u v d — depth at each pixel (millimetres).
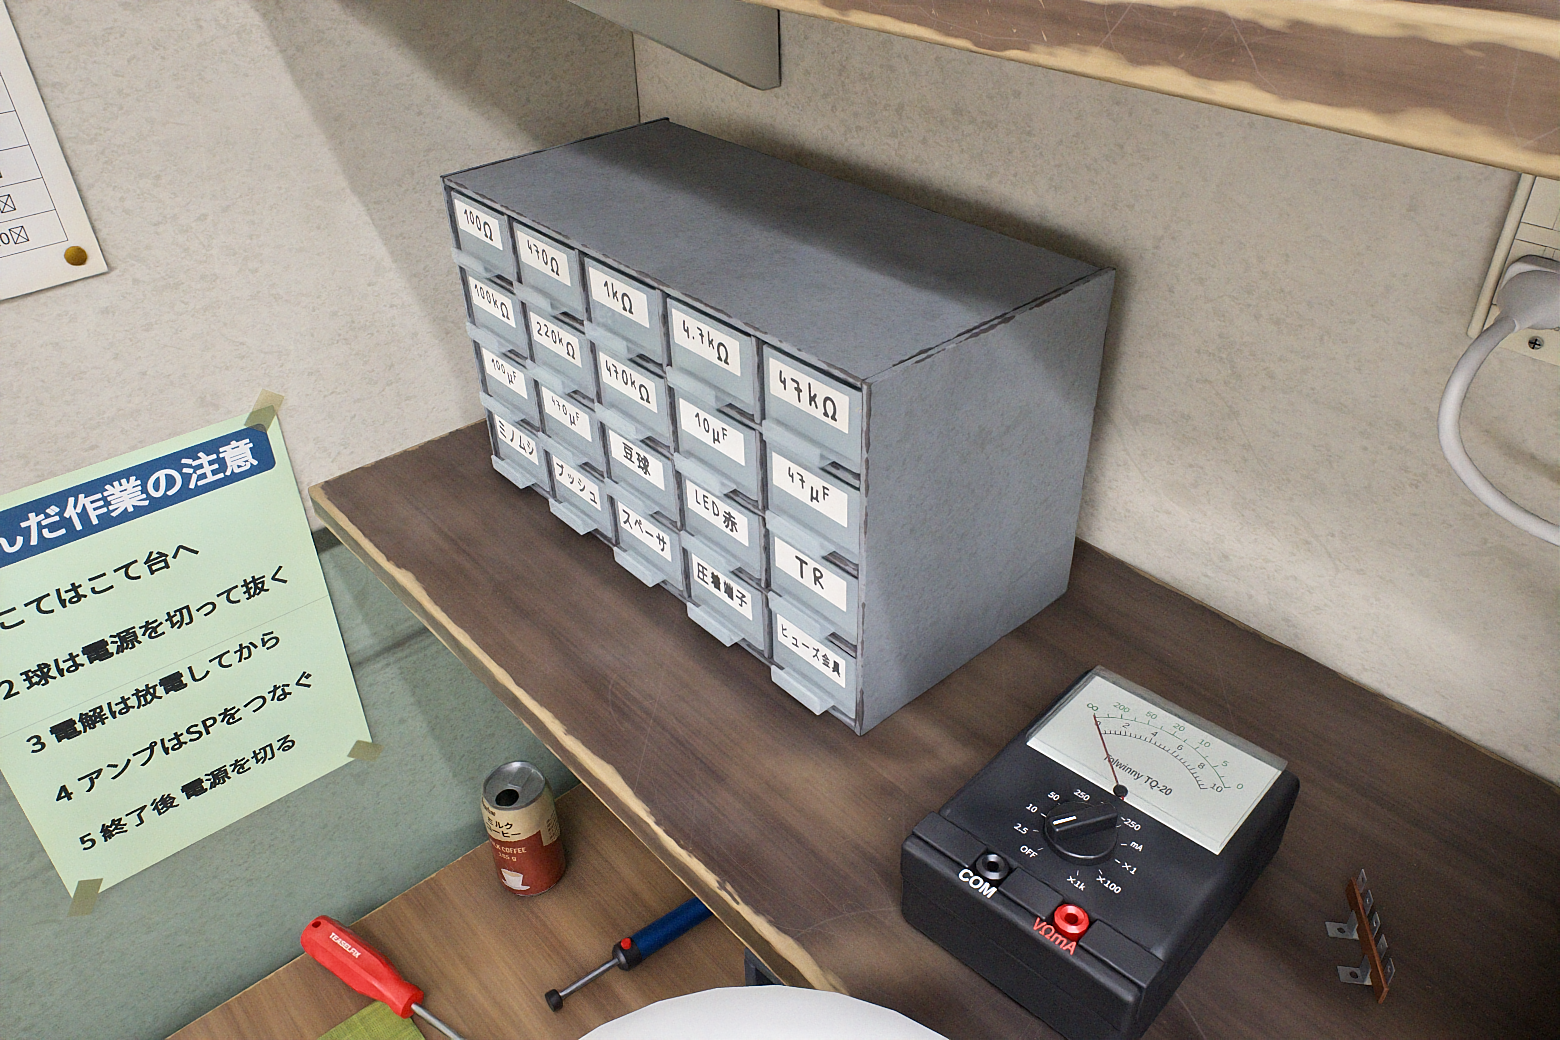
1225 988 419
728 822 486
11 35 550
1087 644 572
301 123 658
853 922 445
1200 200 514
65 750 717
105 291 626
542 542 652
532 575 627
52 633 681
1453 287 448
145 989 837
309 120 660
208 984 873
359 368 745
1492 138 186
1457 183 433
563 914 886
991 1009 414
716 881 461
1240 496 560
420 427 793
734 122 733
